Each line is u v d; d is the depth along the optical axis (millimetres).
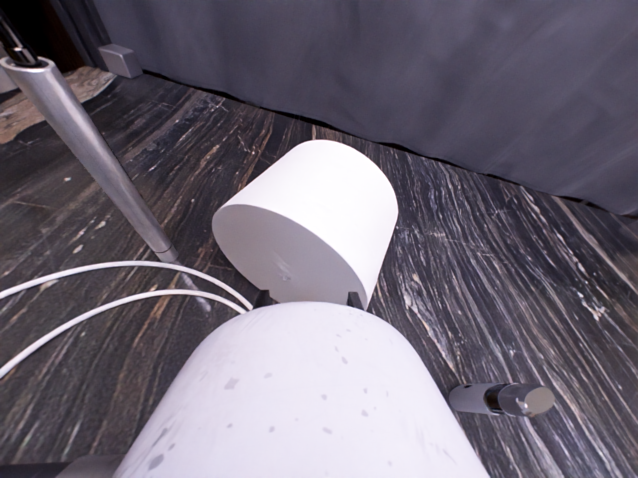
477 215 390
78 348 160
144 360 164
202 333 183
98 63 382
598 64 338
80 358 157
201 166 303
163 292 192
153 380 159
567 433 203
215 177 297
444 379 206
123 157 280
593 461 194
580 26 307
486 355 231
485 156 465
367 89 398
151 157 291
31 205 215
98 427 139
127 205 148
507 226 391
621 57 332
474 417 193
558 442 196
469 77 367
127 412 146
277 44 368
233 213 131
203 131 353
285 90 426
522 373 228
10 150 248
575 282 340
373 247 139
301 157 153
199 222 248
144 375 159
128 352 165
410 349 58
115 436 139
